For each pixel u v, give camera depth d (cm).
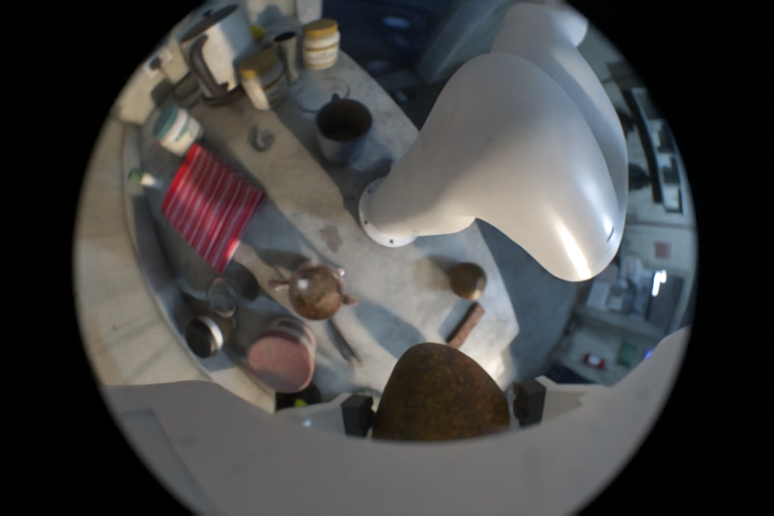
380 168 32.7
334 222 31.8
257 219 28.2
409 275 36.0
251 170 26.8
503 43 5.2
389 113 31.8
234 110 23.3
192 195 22.7
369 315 34.9
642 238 64.3
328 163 30.3
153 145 16.0
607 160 6.4
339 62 27.3
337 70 27.7
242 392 25.1
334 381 34.4
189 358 19.3
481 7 27.7
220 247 25.6
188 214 22.9
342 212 31.9
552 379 175.9
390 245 33.5
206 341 18.3
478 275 31.4
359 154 28.7
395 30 105.0
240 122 24.4
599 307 182.9
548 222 6.7
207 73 9.8
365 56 105.0
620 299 261.3
